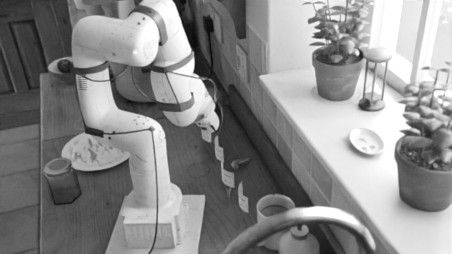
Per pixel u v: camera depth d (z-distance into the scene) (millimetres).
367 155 1014
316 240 1041
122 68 1661
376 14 1256
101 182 1393
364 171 974
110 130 1081
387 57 1078
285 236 1042
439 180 819
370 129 1087
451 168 841
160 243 1152
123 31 964
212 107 1232
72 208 1314
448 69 786
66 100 1770
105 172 1428
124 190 1360
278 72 1320
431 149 830
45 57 3106
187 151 1489
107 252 1161
